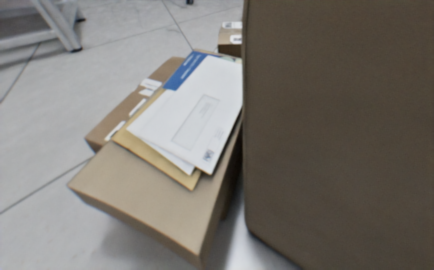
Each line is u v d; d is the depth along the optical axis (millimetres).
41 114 625
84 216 427
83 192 293
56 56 863
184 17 1198
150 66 797
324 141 183
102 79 737
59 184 474
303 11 122
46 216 435
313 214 260
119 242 395
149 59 836
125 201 280
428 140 142
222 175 298
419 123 138
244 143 236
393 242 219
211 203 273
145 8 1314
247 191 303
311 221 271
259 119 200
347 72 135
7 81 750
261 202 303
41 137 566
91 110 625
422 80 121
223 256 374
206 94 402
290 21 129
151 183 293
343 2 111
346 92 145
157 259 376
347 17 115
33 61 839
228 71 462
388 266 245
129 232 403
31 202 456
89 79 739
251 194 302
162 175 300
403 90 128
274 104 180
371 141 162
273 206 295
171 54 867
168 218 264
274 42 143
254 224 356
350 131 165
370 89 136
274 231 334
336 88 146
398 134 149
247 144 235
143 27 1083
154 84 547
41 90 705
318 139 184
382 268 252
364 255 256
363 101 144
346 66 133
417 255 212
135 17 1192
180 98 395
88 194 290
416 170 160
